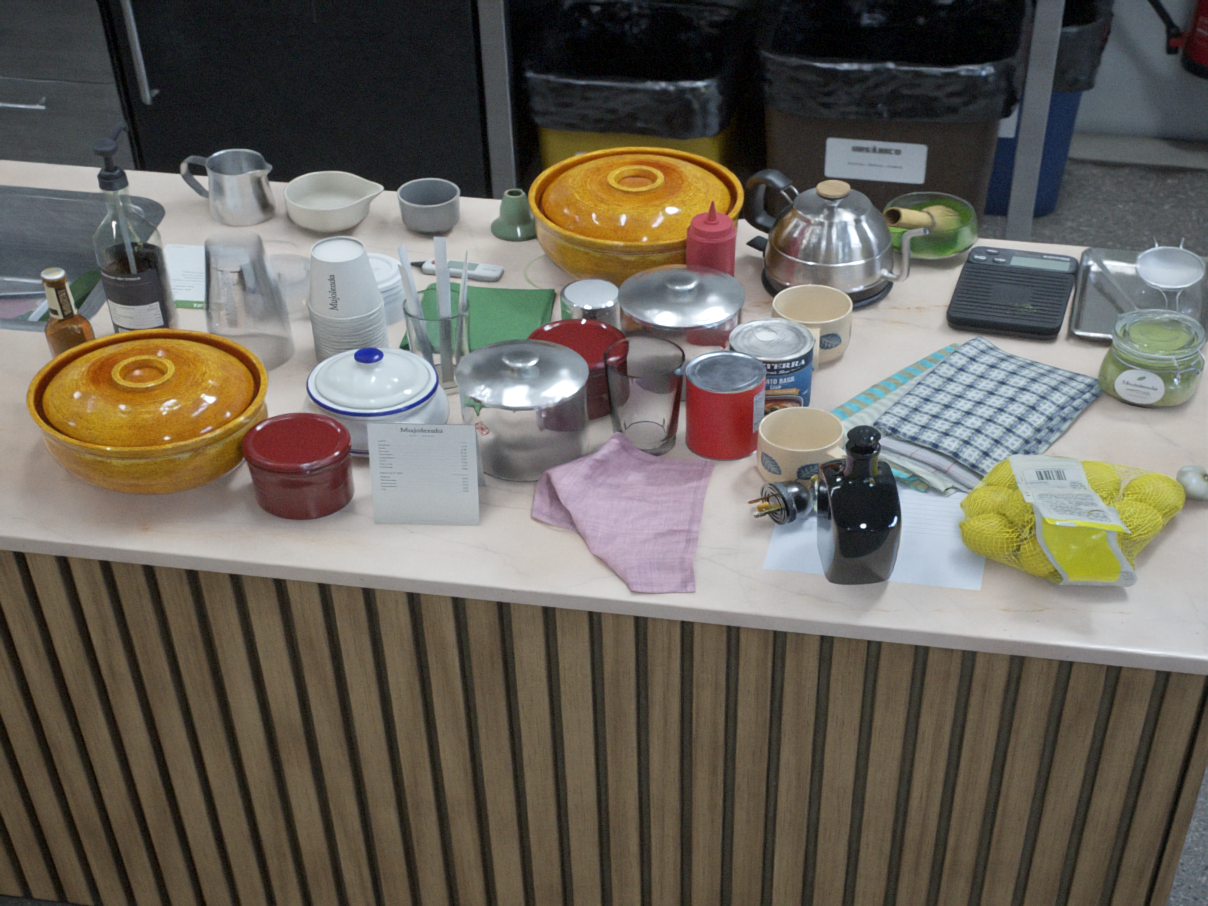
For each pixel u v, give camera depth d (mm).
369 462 2670
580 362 2592
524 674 2665
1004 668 2515
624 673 2632
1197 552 2529
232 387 2576
